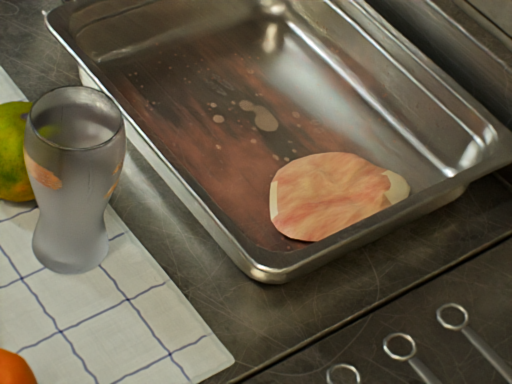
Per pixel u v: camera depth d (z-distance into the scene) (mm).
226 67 1093
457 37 1019
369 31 1075
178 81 1072
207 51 1106
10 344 854
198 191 892
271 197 972
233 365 865
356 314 912
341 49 1104
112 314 883
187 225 954
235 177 996
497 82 997
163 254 930
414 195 916
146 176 987
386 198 974
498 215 1003
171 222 954
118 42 1073
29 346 855
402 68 1049
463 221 993
